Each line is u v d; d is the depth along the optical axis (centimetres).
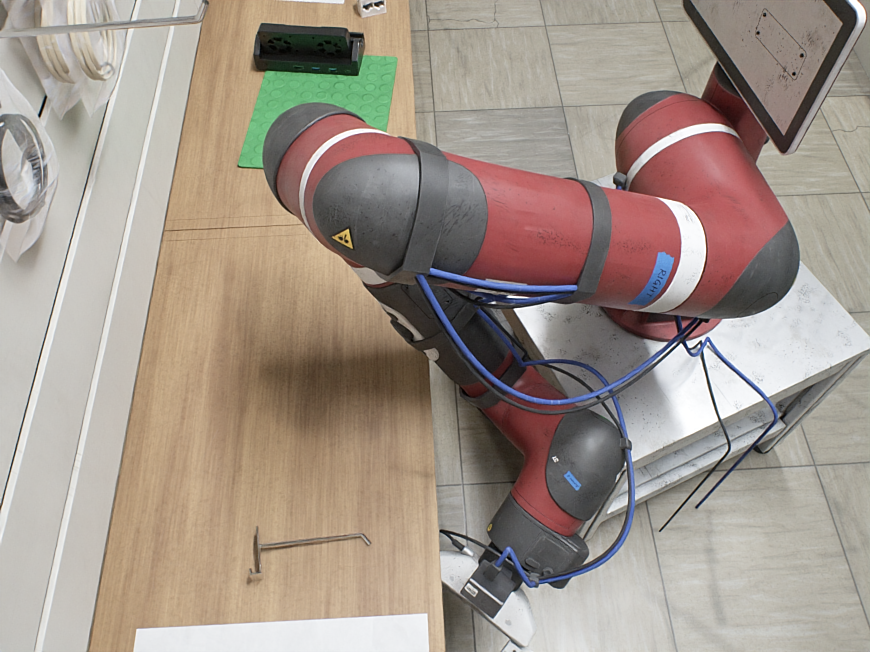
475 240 55.2
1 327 58.0
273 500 82.1
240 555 78.9
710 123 77.3
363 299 96.4
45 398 64.4
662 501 135.0
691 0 83.3
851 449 140.1
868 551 129.8
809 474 137.5
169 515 81.3
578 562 78.9
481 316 79.2
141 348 93.2
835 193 174.5
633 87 194.6
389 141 55.4
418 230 53.2
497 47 203.6
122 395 81.2
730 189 72.3
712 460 124.4
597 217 59.3
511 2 214.4
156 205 94.9
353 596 76.6
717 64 80.7
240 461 84.6
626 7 212.9
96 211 76.7
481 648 121.9
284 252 100.6
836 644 121.7
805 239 167.2
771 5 69.8
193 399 88.8
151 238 92.6
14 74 61.6
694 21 83.6
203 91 118.0
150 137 93.8
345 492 82.6
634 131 80.6
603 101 191.8
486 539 131.5
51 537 64.2
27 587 59.9
